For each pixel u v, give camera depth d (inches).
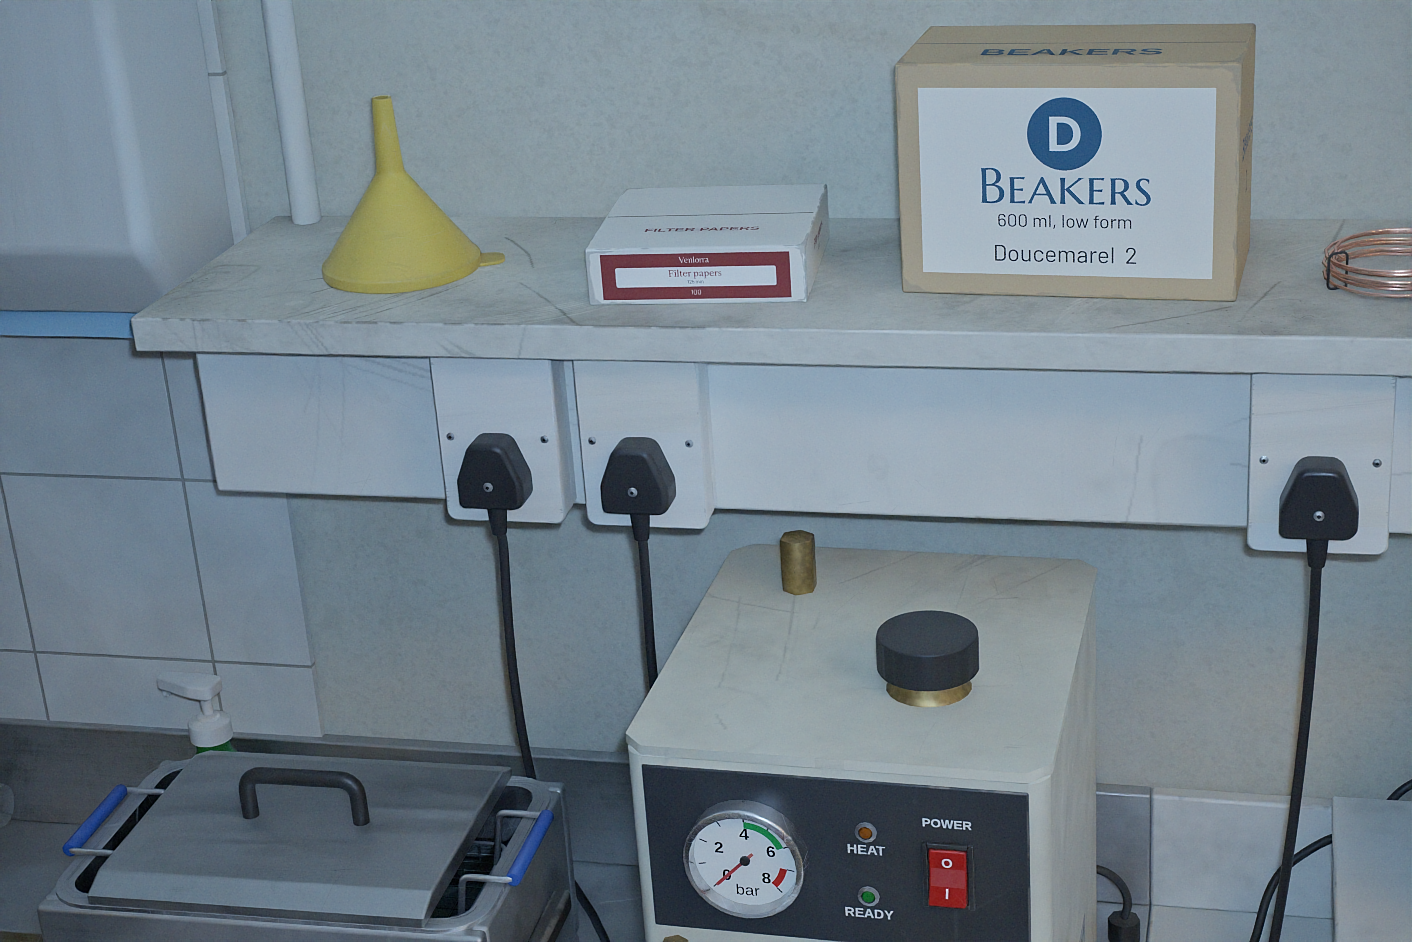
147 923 50.99
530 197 60.06
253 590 66.51
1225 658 60.47
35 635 69.04
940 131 50.32
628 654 64.83
